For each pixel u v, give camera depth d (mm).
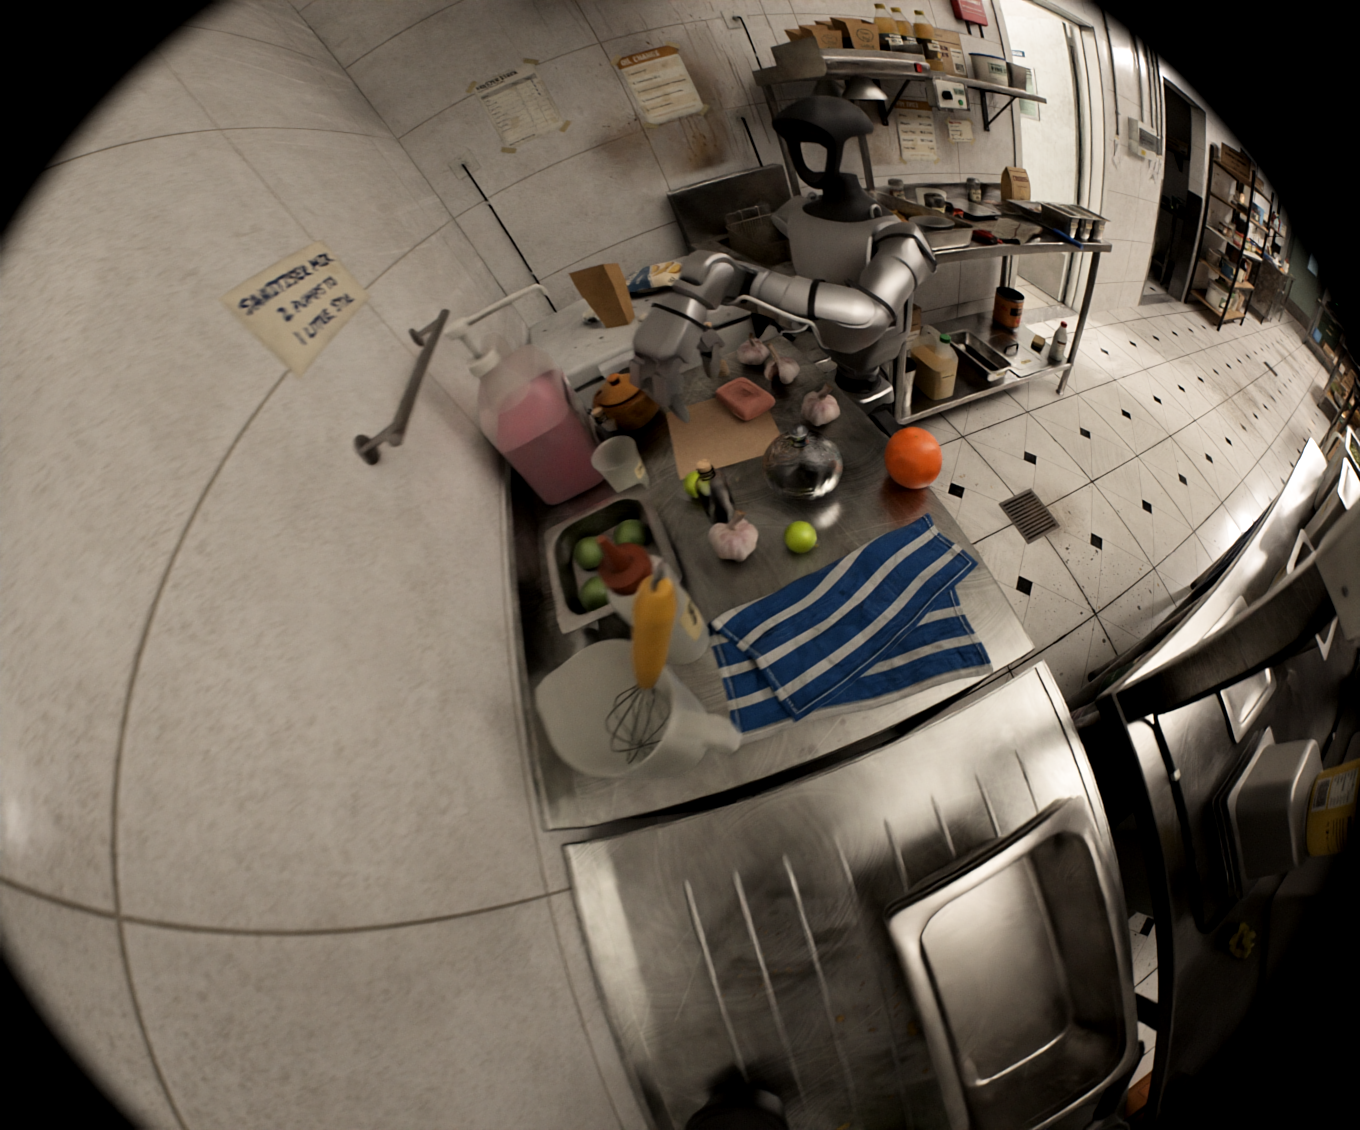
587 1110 178
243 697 162
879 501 478
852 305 361
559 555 585
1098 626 906
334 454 296
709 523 552
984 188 837
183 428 146
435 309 589
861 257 422
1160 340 1042
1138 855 339
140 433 112
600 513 585
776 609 459
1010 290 1201
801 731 401
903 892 291
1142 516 922
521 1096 151
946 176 844
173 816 93
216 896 93
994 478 1270
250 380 207
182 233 104
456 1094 119
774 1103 197
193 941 66
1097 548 991
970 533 1233
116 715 81
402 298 481
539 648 521
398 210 523
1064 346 1055
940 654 377
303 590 232
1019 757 298
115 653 89
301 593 229
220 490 176
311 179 264
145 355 106
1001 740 315
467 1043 159
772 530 514
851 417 549
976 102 484
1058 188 839
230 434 187
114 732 77
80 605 72
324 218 301
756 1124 172
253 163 153
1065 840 182
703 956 325
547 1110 154
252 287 200
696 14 376
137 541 112
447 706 337
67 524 65
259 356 216
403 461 398
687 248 1127
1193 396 855
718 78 599
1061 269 1271
